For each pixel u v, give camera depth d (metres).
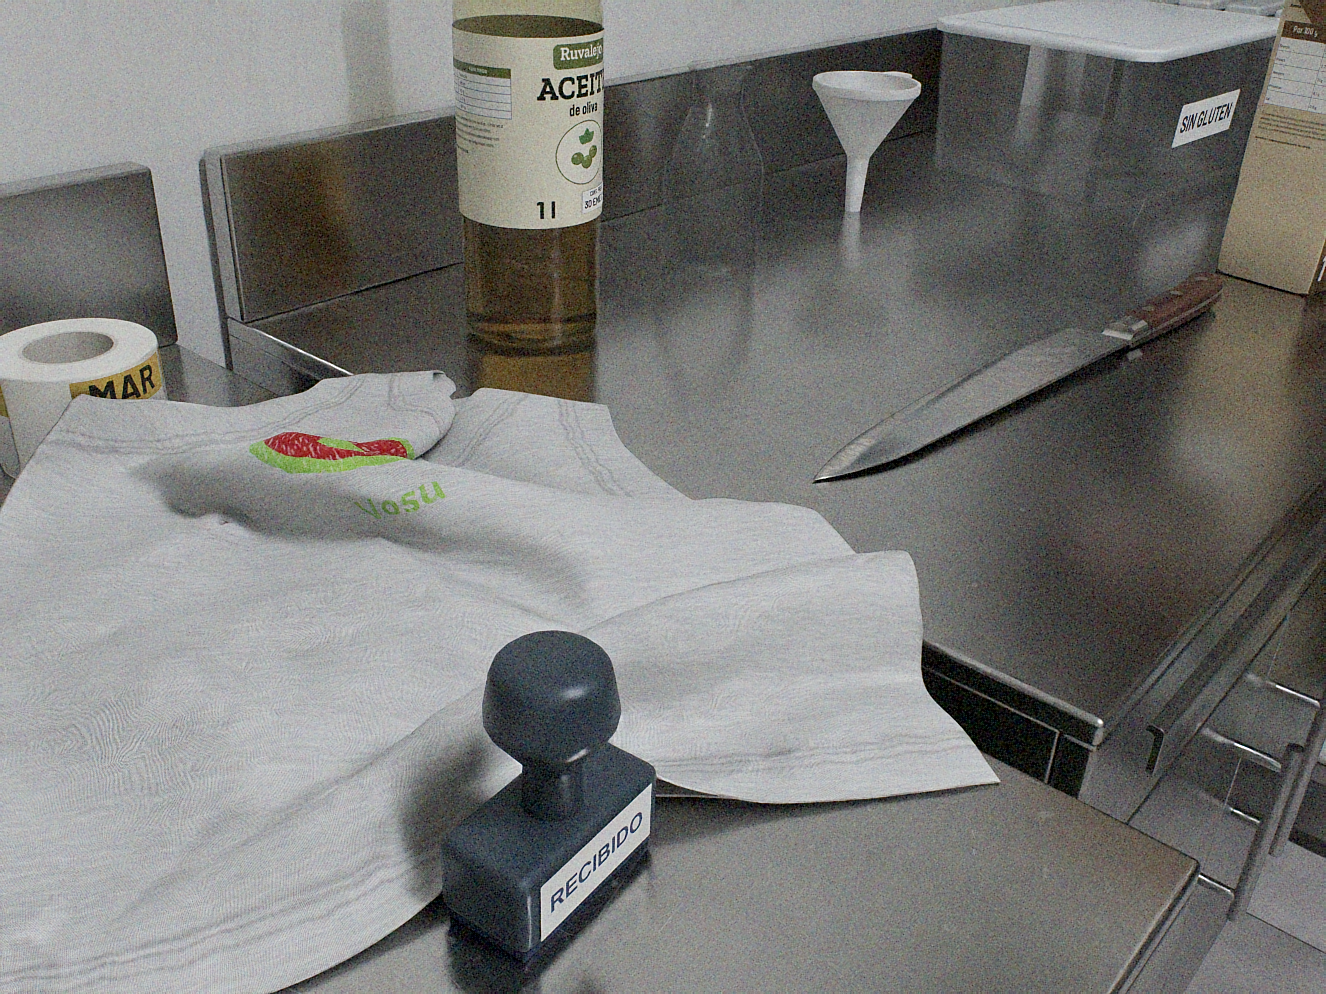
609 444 0.603
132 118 0.662
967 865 0.371
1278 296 0.843
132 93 0.658
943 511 0.562
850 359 0.717
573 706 0.313
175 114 0.680
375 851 0.353
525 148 0.652
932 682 0.477
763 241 0.911
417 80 0.794
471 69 0.643
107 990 0.318
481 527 0.480
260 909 0.334
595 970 0.333
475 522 0.480
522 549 0.479
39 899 0.344
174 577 0.478
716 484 0.577
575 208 0.678
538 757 0.316
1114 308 0.810
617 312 0.771
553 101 0.644
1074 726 0.440
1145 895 0.363
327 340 0.714
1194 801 0.850
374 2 0.750
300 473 0.481
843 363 0.712
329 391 0.657
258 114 0.717
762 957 0.339
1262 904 1.530
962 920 0.353
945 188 1.062
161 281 0.681
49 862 0.356
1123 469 0.606
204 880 0.339
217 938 0.330
